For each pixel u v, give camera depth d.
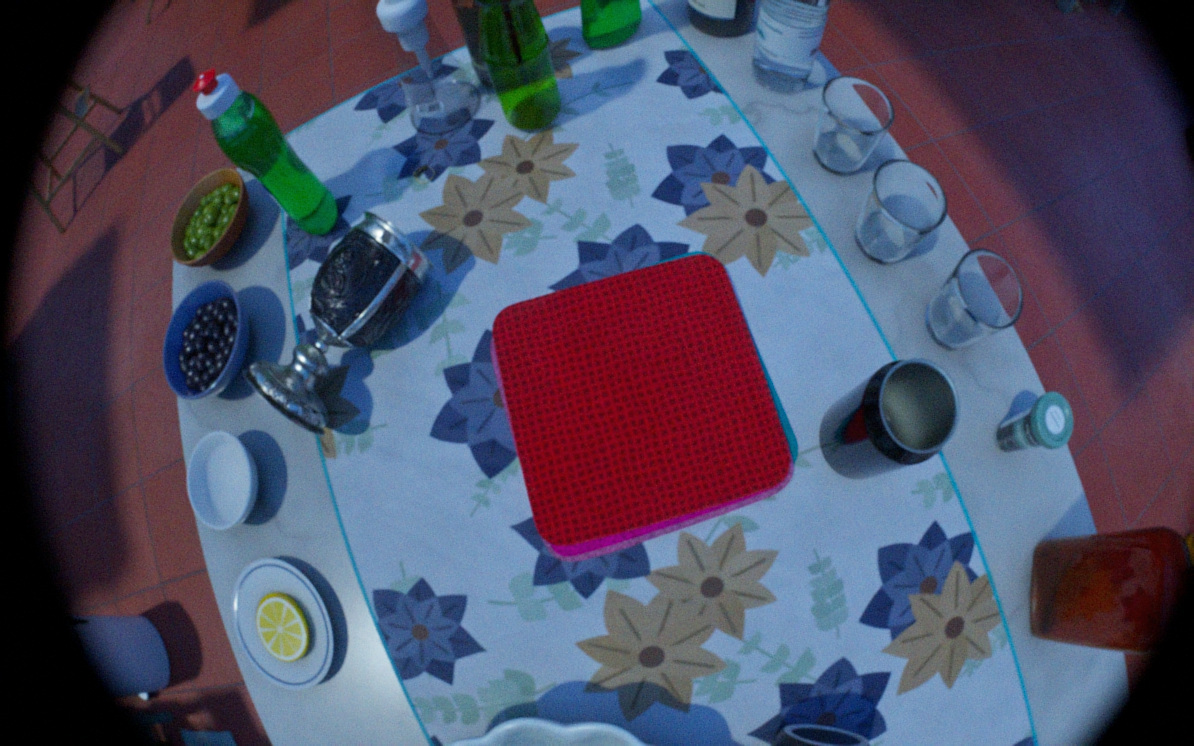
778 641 0.358
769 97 0.512
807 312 0.437
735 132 0.498
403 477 0.411
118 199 1.566
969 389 0.409
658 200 0.476
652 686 0.353
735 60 0.531
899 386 0.360
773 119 0.503
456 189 0.492
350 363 0.444
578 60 0.539
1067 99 1.469
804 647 0.355
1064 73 1.520
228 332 0.428
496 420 0.422
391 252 0.394
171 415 1.242
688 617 0.369
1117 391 1.118
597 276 0.456
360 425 0.426
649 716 0.345
